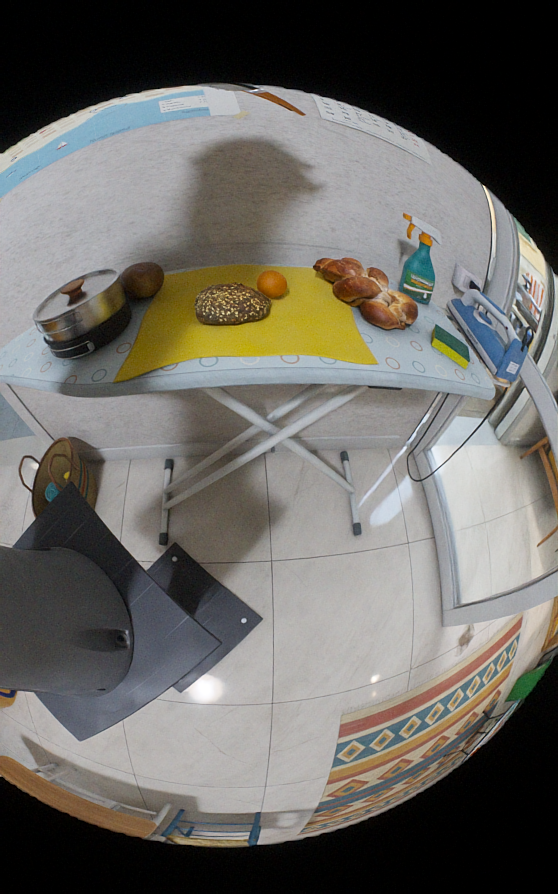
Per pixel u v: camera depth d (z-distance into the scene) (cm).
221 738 68.5
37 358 41.0
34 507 94.3
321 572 100.4
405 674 71.4
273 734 67.8
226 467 84.9
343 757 52.3
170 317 40.5
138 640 30.3
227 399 63.1
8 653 12.4
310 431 113.8
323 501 113.8
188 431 113.9
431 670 68.0
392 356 33.5
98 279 35.5
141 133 15.3
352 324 37.0
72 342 35.1
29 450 140.9
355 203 33.2
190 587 101.1
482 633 67.0
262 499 116.7
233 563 105.6
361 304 36.7
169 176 30.5
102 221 38.9
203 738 68.7
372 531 105.2
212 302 35.5
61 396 91.4
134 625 31.3
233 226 44.3
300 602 95.9
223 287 35.8
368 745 53.2
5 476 134.4
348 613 91.0
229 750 64.5
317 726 67.0
